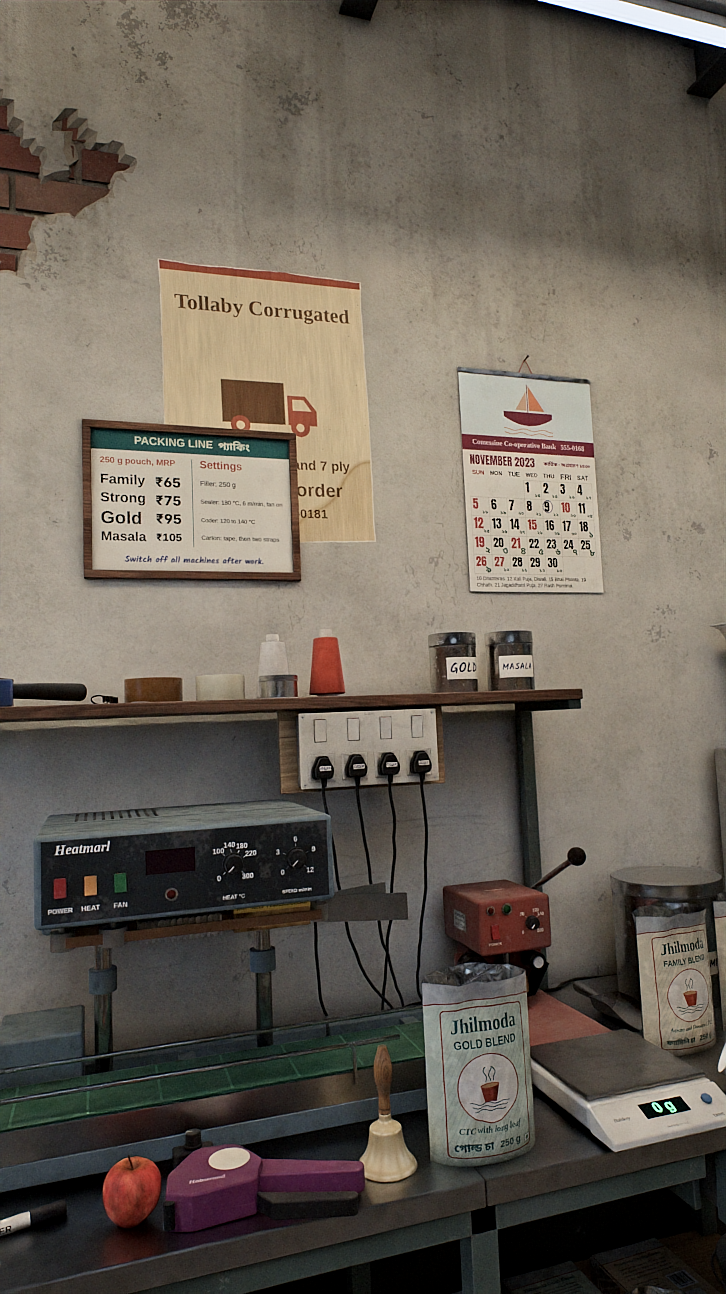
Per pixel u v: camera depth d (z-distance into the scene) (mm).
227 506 1772
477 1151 1129
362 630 1842
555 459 2030
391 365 1927
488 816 1890
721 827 2023
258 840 1232
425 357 1956
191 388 1776
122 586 1694
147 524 1717
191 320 1791
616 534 2069
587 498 2047
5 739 1600
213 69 1865
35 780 1609
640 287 2167
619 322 2136
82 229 1741
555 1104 1299
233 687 1530
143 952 1638
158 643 1705
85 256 1737
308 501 1831
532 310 2059
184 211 1812
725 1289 1464
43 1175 1105
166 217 1798
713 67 2190
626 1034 1430
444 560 1919
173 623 1718
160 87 1823
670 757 2053
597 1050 1367
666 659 2078
